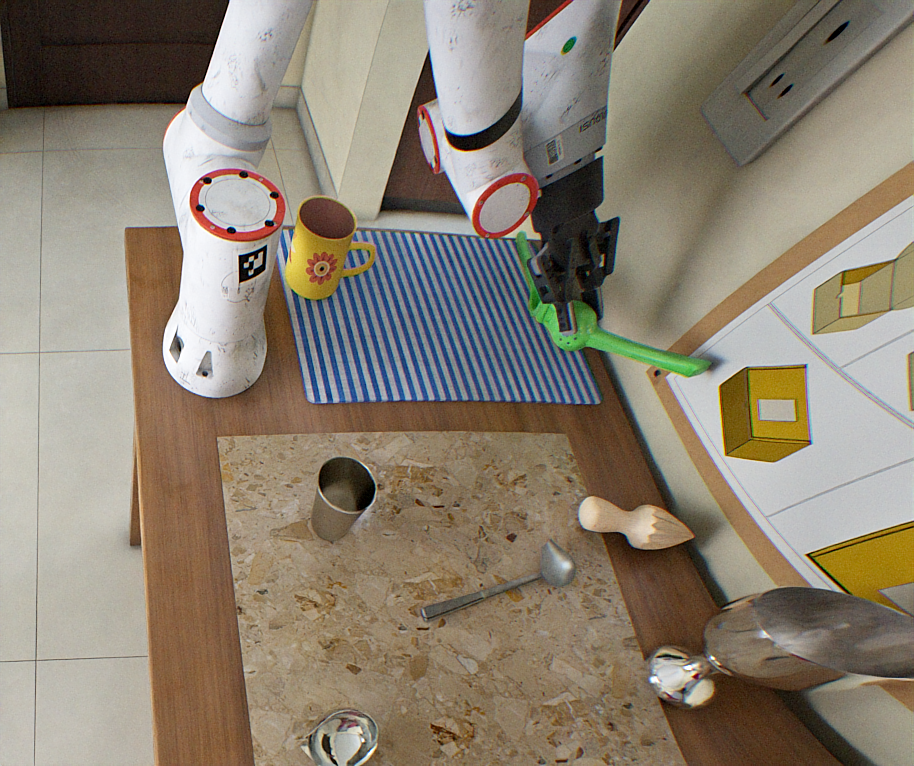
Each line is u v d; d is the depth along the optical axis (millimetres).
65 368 1960
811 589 680
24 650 1615
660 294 906
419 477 890
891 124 774
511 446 911
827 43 818
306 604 818
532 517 865
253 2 703
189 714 768
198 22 2235
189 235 813
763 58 849
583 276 860
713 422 827
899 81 779
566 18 750
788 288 784
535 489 883
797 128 821
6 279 2105
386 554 845
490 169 725
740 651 672
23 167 2328
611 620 806
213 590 830
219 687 780
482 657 789
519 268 1057
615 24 758
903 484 715
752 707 763
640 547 829
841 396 745
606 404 948
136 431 930
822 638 701
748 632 665
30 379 1945
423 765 740
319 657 791
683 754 740
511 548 847
